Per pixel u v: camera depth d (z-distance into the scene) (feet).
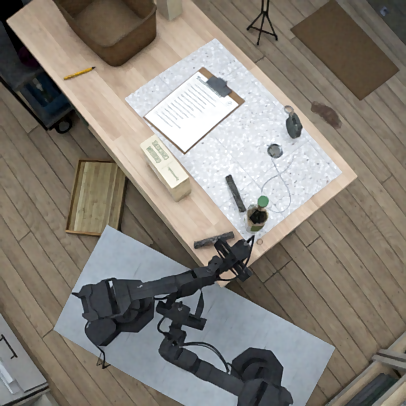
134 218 6.674
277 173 3.699
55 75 3.776
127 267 4.214
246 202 3.684
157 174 3.535
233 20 6.884
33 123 6.785
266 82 3.758
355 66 6.808
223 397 4.140
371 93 6.793
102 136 3.732
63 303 6.604
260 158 3.707
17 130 6.780
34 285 6.623
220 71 3.761
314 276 6.613
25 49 4.572
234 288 6.607
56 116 6.146
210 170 3.702
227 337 4.172
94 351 4.169
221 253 3.666
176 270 4.210
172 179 3.254
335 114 6.766
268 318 4.181
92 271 4.213
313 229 6.654
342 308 6.583
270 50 6.844
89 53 3.787
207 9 6.899
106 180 6.668
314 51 6.825
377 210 6.669
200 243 3.587
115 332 4.149
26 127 6.782
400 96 6.792
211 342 4.170
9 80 4.934
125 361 4.163
